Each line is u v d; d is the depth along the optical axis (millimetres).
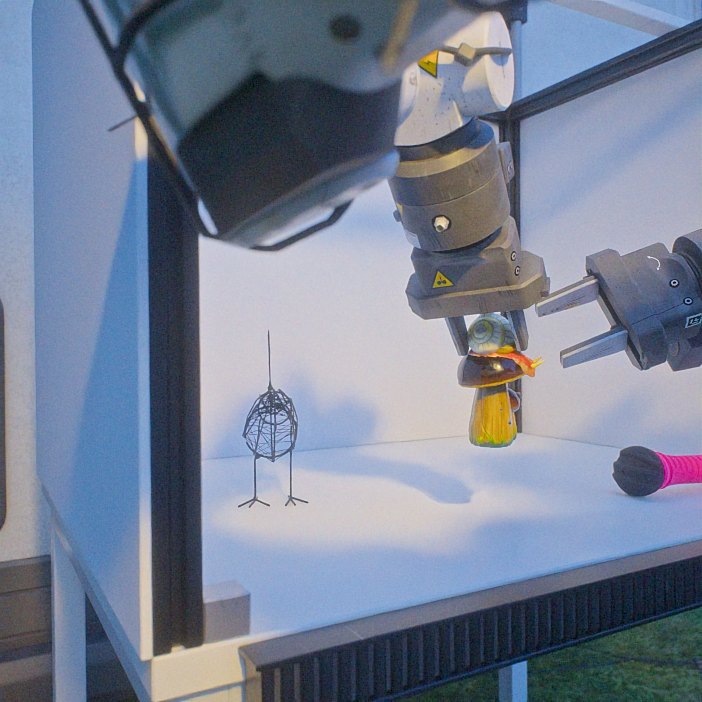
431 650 449
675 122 1057
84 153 552
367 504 765
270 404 821
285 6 175
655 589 559
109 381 467
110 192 456
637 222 1119
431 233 538
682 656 2395
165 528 396
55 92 719
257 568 550
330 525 678
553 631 503
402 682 439
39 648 1275
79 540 600
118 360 439
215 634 412
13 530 1287
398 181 522
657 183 1086
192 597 403
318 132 205
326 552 590
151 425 392
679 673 2273
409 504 763
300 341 1155
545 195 1295
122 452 431
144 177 390
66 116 645
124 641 462
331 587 505
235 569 548
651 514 710
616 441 1159
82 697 943
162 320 395
